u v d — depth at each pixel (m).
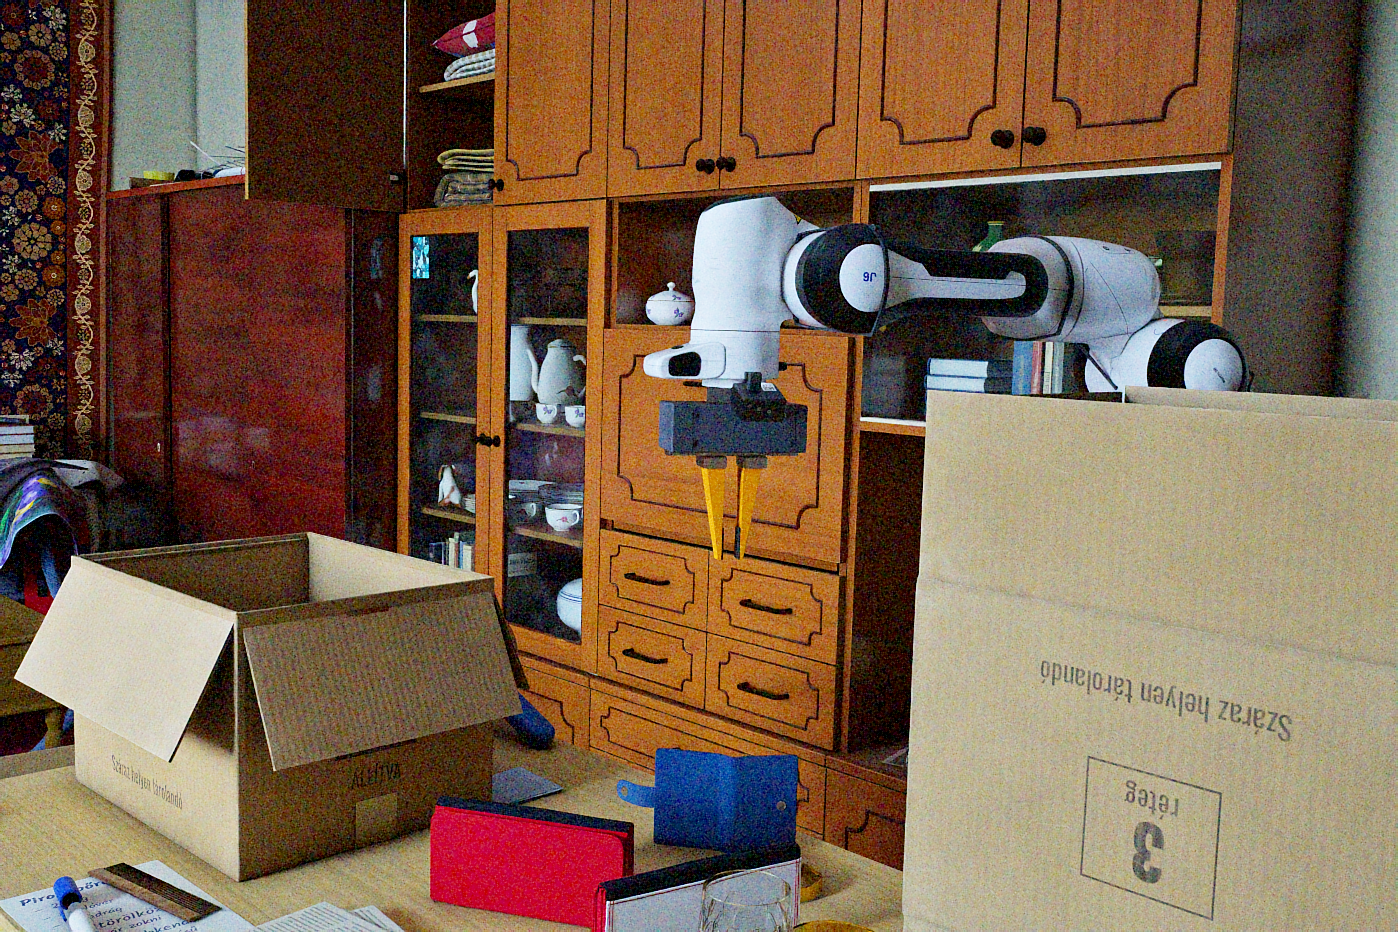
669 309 2.948
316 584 1.733
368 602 1.363
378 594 1.371
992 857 0.904
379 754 1.385
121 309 4.559
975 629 0.906
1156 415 0.805
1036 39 2.180
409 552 3.623
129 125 5.276
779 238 1.323
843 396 2.508
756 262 1.301
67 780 1.556
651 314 2.971
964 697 0.915
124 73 5.246
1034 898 0.882
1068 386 2.392
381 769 1.389
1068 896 0.864
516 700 1.442
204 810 1.327
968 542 0.906
